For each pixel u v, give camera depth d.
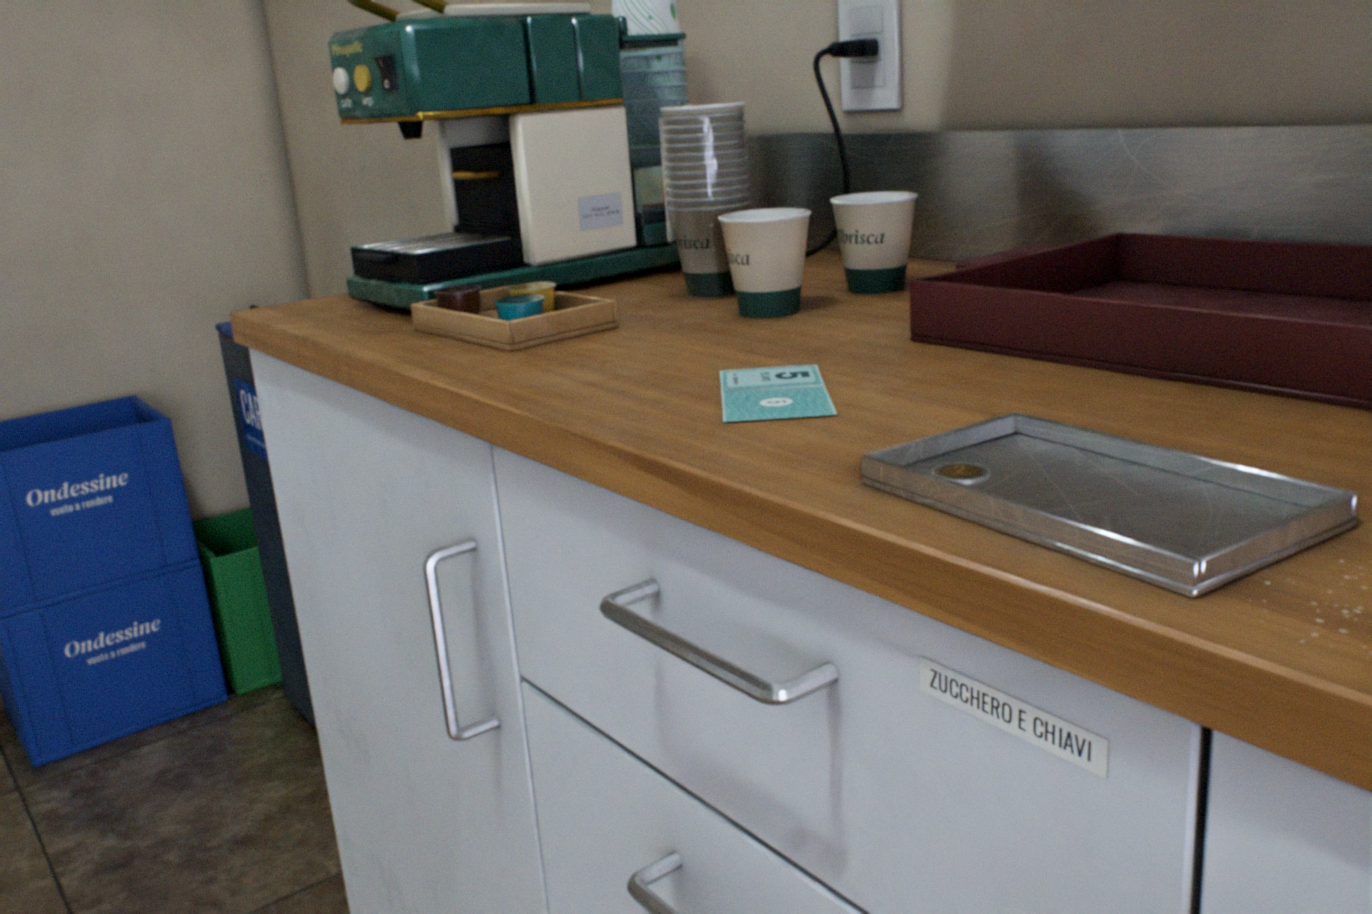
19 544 2.090
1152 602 0.407
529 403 0.731
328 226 2.449
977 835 0.498
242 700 2.368
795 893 0.618
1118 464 0.533
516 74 1.044
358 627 1.095
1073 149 1.008
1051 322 0.729
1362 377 0.595
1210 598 0.407
